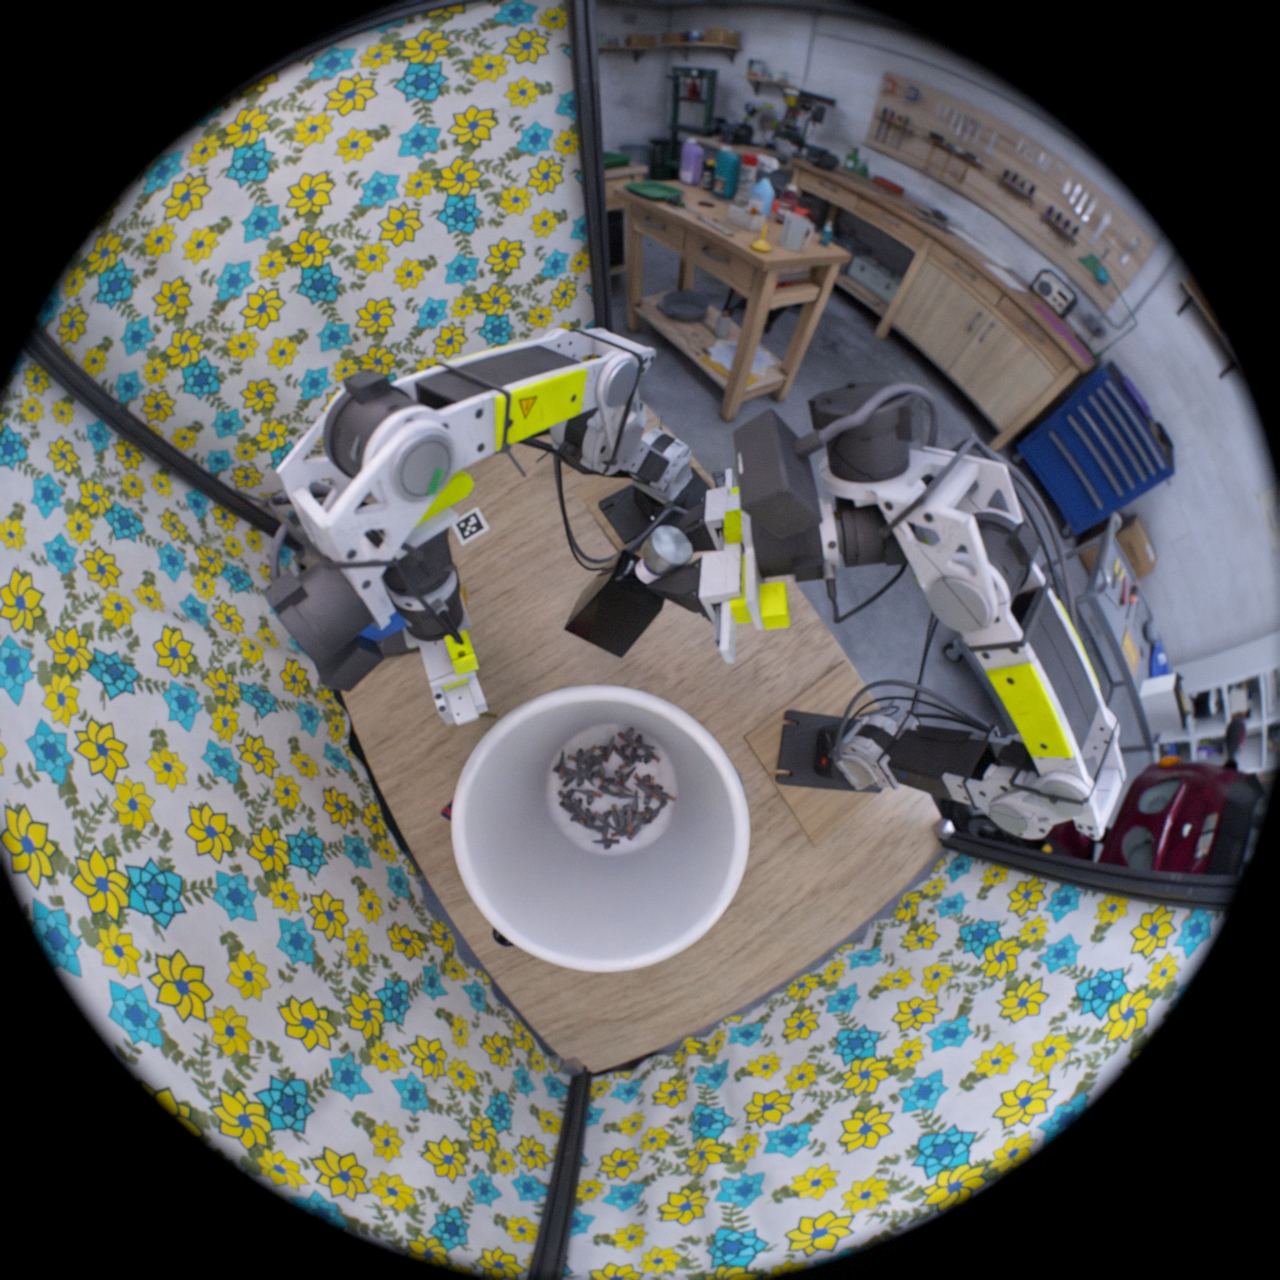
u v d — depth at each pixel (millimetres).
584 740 618
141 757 205
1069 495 1343
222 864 247
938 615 203
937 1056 196
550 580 692
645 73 1333
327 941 311
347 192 241
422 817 588
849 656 1397
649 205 1025
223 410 382
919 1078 184
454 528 725
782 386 1621
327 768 514
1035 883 316
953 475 179
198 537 420
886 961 425
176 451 347
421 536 224
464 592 683
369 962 353
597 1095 396
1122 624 621
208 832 251
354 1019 253
